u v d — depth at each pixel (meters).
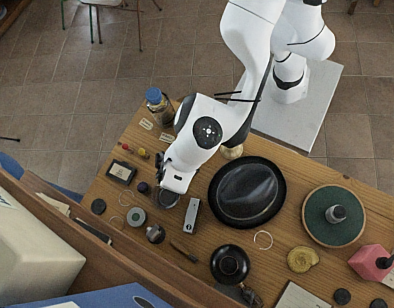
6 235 0.227
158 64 2.224
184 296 0.298
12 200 0.345
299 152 1.155
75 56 2.413
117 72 2.269
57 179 2.031
